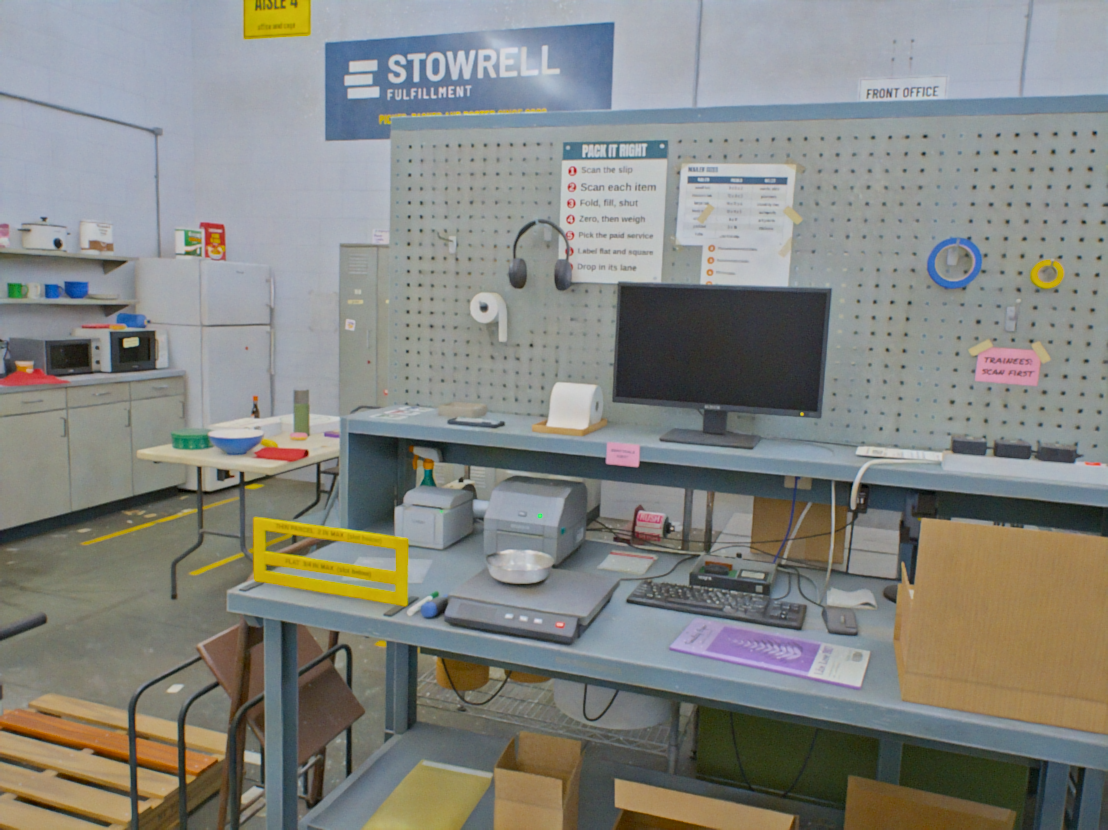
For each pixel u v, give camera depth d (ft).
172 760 8.498
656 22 18.491
